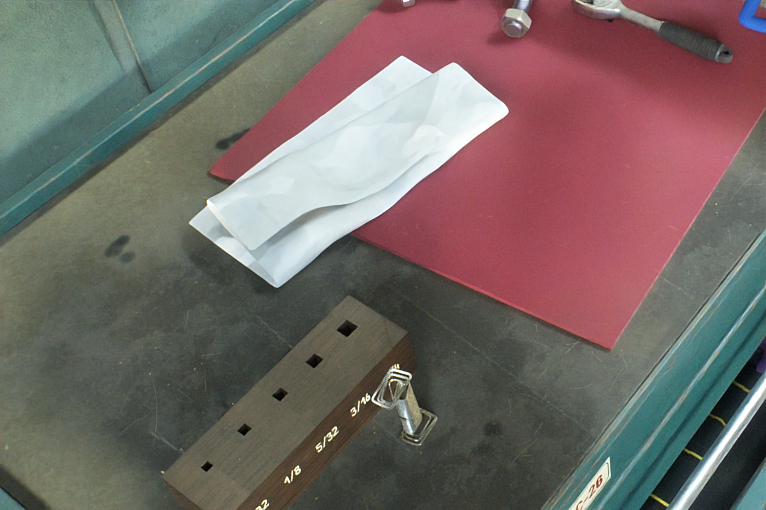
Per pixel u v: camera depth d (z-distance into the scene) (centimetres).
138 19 93.9
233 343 75.8
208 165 86.8
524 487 68.1
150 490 68.8
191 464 65.2
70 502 68.5
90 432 71.7
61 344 76.2
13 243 82.3
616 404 71.6
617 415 71.3
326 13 98.4
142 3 93.5
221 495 63.9
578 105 89.1
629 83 90.5
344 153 85.5
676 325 75.4
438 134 84.6
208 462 65.5
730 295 79.7
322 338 70.7
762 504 82.7
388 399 72.2
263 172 82.4
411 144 84.4
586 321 75.4
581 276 77.9
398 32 95.7
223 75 93.6
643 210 81.6
